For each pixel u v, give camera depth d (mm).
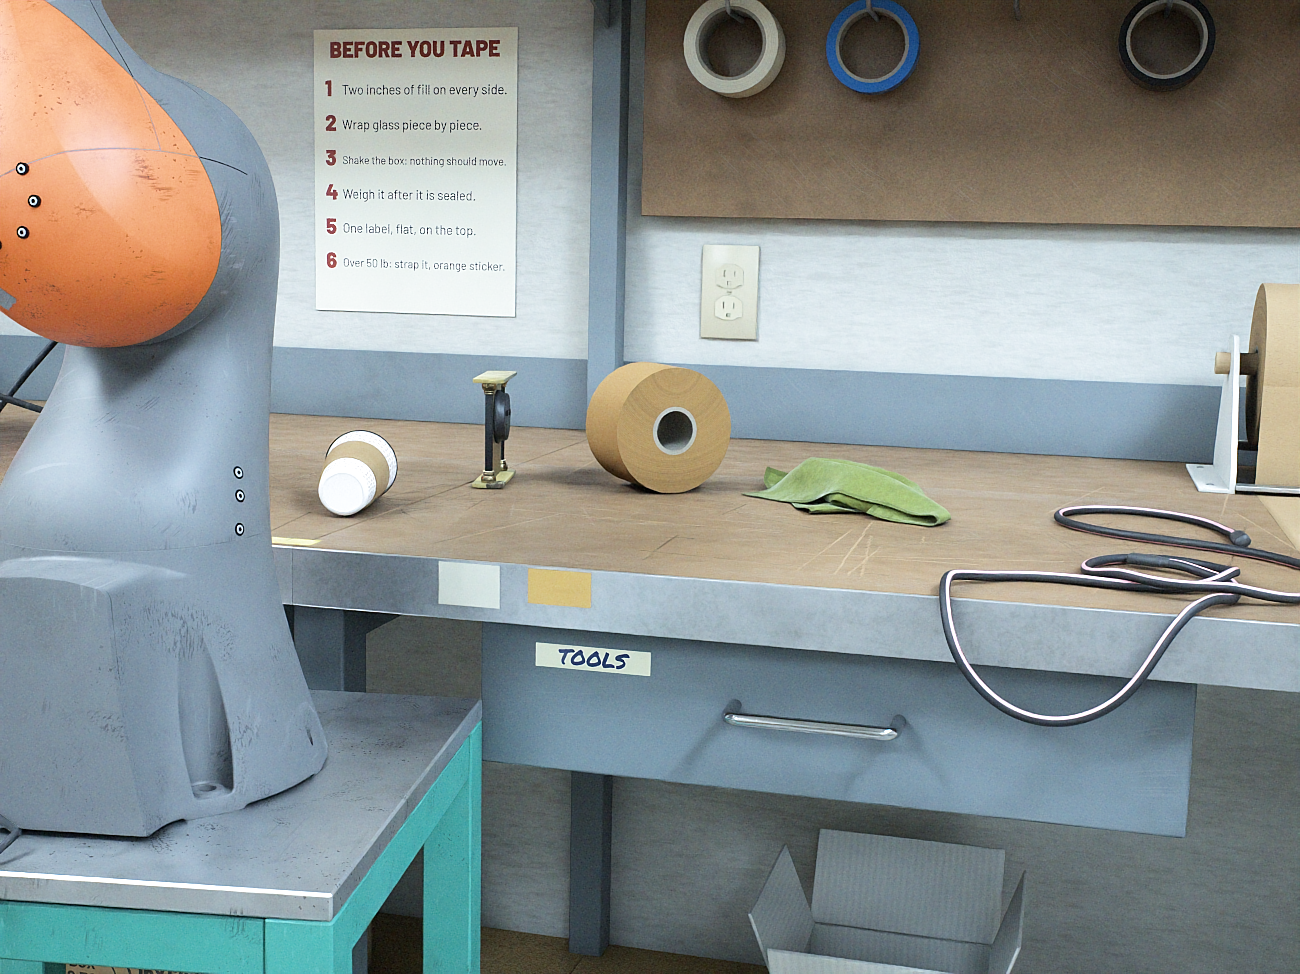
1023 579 1138
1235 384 1625
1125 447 1854
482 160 2015
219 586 972
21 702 900
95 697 895
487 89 2000
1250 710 1870
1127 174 1797
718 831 2064
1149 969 1944
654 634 1139
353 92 2046
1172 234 1817
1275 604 1084
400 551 1198
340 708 1176
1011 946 1570
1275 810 1879
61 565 922
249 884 851
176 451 968
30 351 2217
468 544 1232
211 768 974
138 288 903
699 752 1179
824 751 1154
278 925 846
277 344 2128
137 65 925
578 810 2028
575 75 1970
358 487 1328
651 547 1237
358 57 2038
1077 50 1792
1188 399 1828
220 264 951
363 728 1129
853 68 1859
